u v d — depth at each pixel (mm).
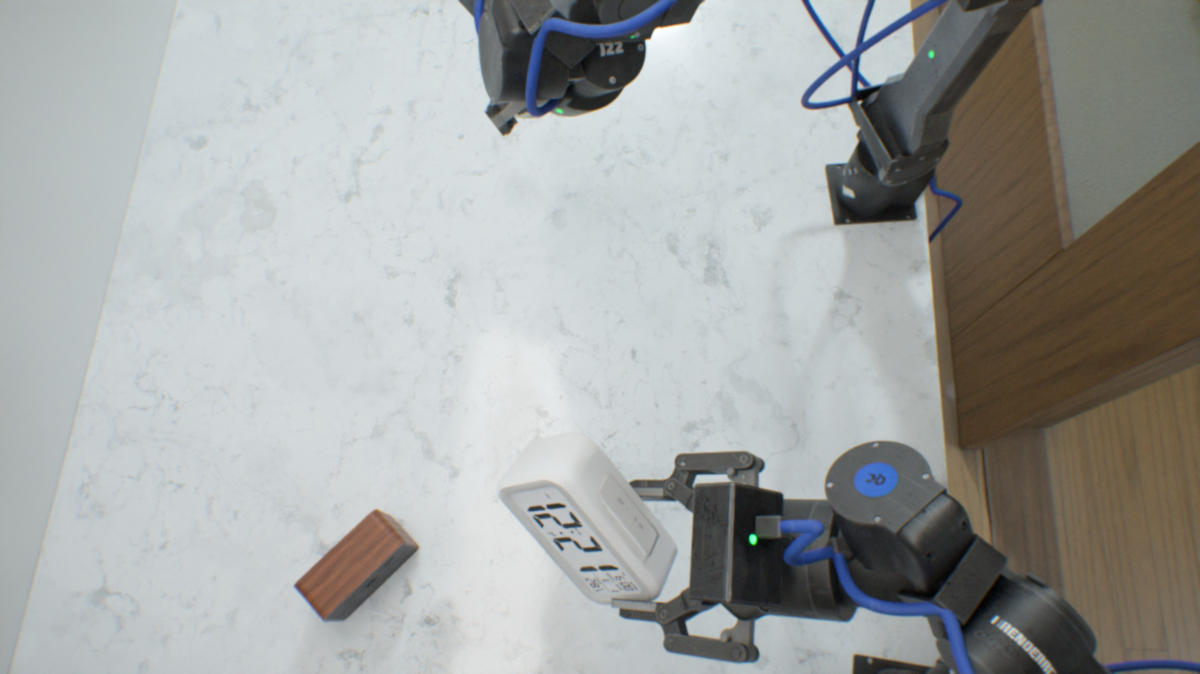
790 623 838
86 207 911
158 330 937
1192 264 991
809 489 879
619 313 941
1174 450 1637
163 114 1023
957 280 1675
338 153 1005
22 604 841
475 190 990
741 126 1015
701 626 838
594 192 988
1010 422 1426
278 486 883
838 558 491
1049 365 1305
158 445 897
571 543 606
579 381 917
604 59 581
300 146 1009
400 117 1021
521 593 848
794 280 953
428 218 978
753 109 1022
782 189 988
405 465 889
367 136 1013
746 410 906
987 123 1566
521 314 941
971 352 1594
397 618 841
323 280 955
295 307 945
